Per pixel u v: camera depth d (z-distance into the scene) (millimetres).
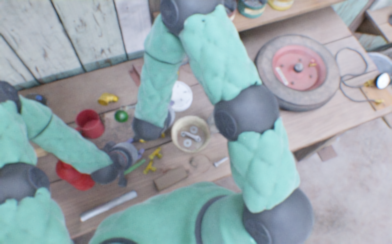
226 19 467
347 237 1925
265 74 1198
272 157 453
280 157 460
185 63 1316
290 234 468
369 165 2131
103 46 1187
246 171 471
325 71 1238
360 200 2027
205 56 451
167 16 468
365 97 1328
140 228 646
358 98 1325
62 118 1180
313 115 1274
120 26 1133
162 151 1159
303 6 1182
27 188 465
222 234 549
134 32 1184
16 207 449
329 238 1914
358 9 1723
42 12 949
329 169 2096
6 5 887
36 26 986
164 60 555
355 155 2153
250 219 493
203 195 682
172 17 463
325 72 1236
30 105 614
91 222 1040
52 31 1028
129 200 1078
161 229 651
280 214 470
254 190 474
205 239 604
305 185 2037
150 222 657
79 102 1212
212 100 474
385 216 1998
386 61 2211
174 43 513
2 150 486
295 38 1282
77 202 1062
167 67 573
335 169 2099
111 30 1128
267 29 1438
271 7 1164
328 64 1243
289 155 473
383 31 1704
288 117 1261
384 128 2258
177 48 525
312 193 2019
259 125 443
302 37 1286
